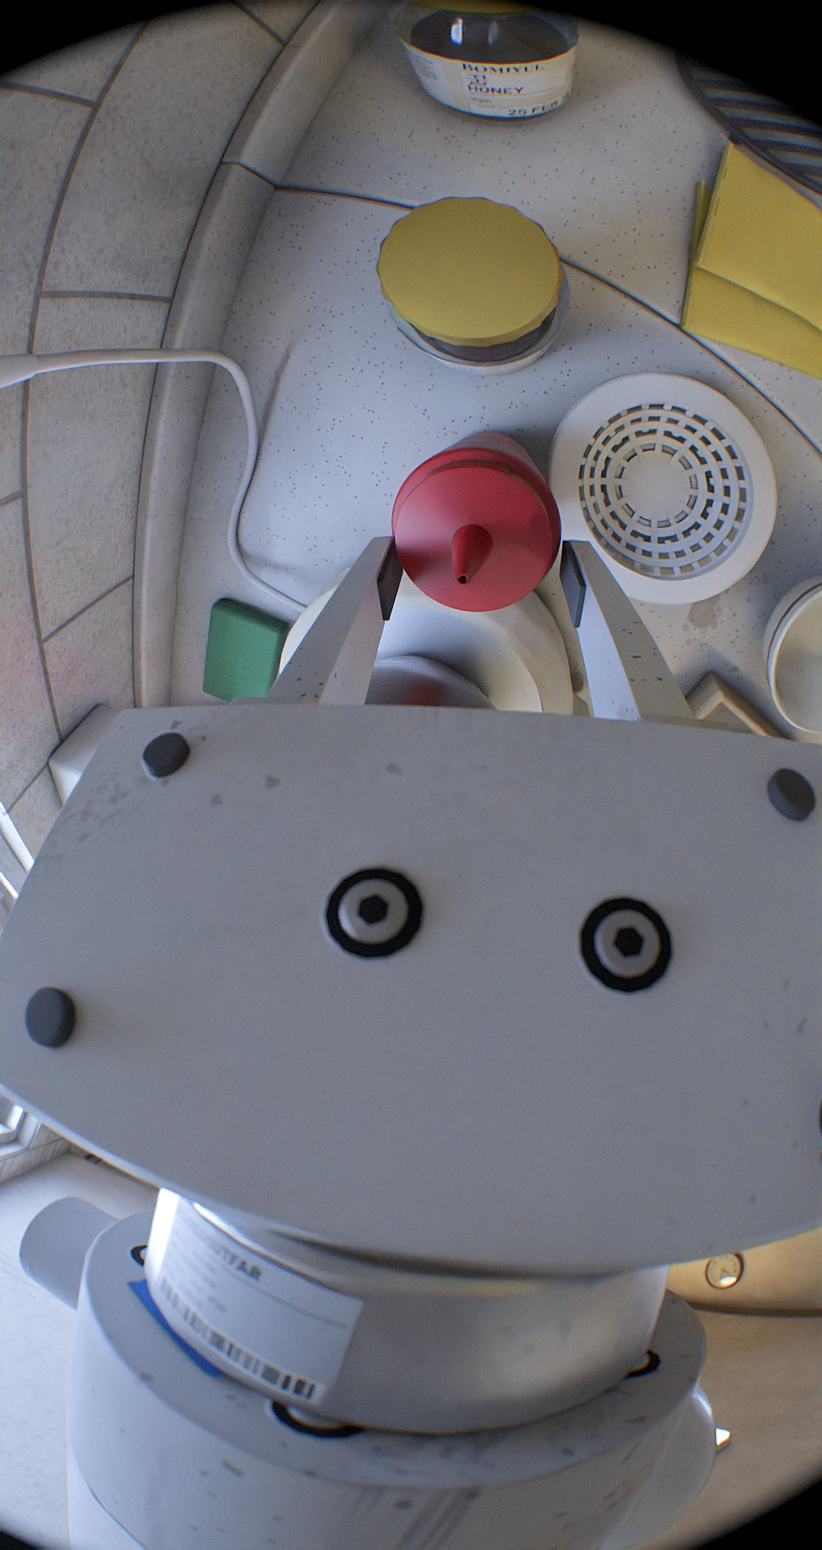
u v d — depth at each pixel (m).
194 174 0.063
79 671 0.284
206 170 0.063
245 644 0.357
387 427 0.222
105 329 0.119
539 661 0.241
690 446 0.173
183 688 0.437
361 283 0.150
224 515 0.291
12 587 0.180
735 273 0.071
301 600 0.334
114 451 0.191
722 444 0.150
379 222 0.115
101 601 0.268
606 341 0.145
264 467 0.257
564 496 0.201
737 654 0.256
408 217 0.071
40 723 0.263
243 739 0.052
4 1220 0.264
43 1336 0.123
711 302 0.096
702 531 0.199
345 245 0.130
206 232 0.102
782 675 0.236
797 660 0.230
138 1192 0.620
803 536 0.176
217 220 0.097
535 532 0.109
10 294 0.063
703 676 0.279
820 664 0.222
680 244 0.076
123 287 0.105
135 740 0.056
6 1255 0.203
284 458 0.250
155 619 0.338
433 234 0.075
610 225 0.084
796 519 0.171
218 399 0.222
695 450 0.173
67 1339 0.134
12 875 0.331
